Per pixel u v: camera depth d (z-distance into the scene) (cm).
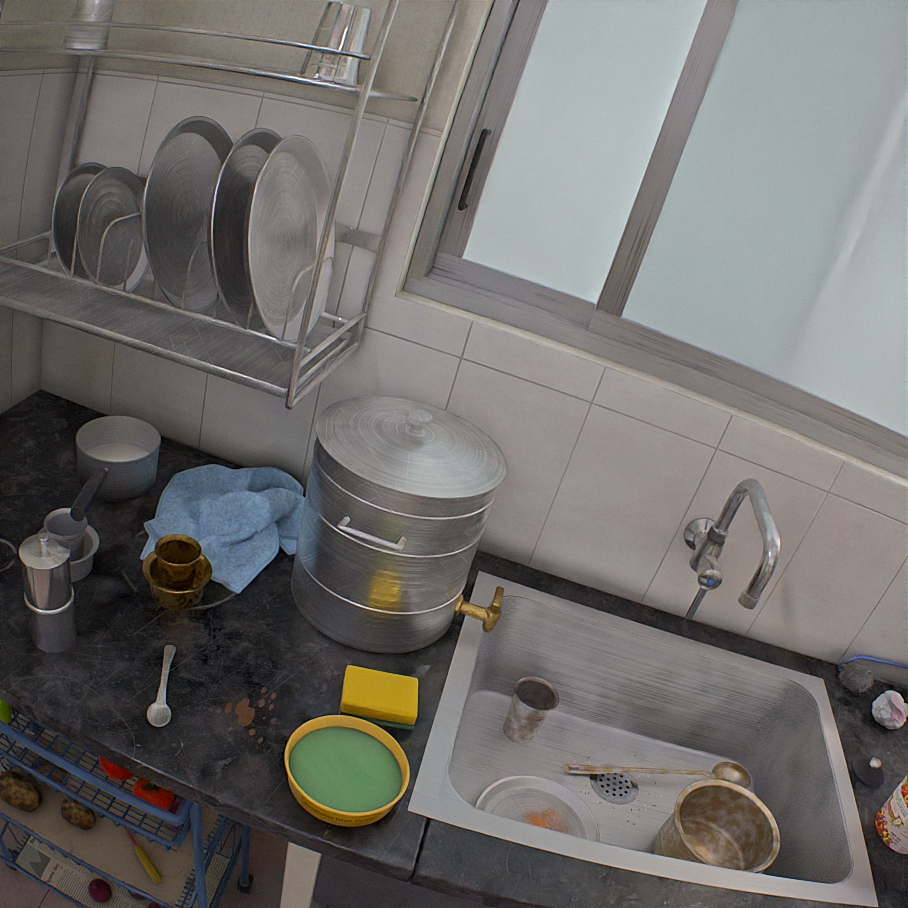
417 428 89.3
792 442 105.9
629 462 110.8
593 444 110.2
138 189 91.8
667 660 115.8
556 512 116.2
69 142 95.0
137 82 89.9
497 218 105.3
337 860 73.7
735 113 90.4
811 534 112.5
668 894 73.1
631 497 113.4
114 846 99.7
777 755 116.4
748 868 100.4
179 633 83.9
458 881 68.0
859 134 88.6
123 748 66.8
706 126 91.9
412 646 94.8
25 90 79.0
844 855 85.3
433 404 110.3
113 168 84.1
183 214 84.7
